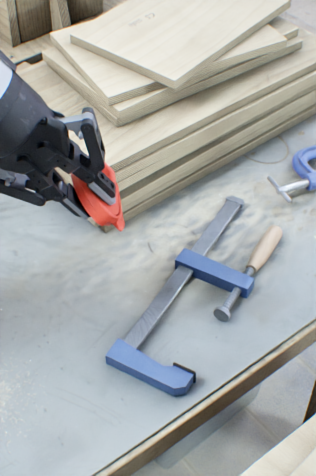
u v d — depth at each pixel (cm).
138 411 78.4
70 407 78.7
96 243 95.8
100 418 77.8
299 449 64.9
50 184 70.4
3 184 70.6
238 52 99.9
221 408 82.5
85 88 97.6
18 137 63.6
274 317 87.2
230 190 102.8
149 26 101.9
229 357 83.3
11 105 62.3
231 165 106.5
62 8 124.1
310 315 87.4
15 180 71.8
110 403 79.1
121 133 94.6
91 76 95.8
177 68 94.4
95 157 68.5
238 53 99.7
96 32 100.9
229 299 87.2
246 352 83.8
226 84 102.3
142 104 95.1
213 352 83.8
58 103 99.3
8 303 88.8
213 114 97.8
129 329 86.1
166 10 105.2
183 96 99.5
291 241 95.9
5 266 93.0
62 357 83.3
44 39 128.0
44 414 78.1
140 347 84.3
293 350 86.4
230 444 162.8
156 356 83.4
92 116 66.5
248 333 85.6
